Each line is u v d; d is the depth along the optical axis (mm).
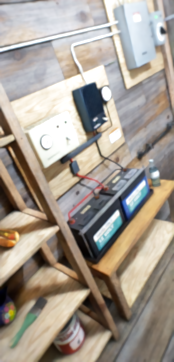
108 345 1209
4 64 1031
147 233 1755
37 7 1130
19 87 1088
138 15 1567
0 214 1070
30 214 1015
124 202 1337
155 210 1397
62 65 1263
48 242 1285
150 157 2026
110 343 1214
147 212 1406
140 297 1382
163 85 2115
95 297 1052
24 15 1082
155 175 1565
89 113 1311
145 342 1162
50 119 1075
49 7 1180
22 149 735
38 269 1243
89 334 1195
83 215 1253
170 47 2048
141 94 1860
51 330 907
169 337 1145
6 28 1023
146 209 1435
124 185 1375
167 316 1235
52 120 1074
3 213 1080
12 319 995
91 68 1423
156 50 1946
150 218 1356
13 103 1054
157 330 1191
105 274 1118
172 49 2047
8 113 692
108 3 1470
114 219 1282
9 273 733
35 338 900
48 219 897
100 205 1261
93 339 1166
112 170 1648
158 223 1809
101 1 1454
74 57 1307
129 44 1552
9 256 799
